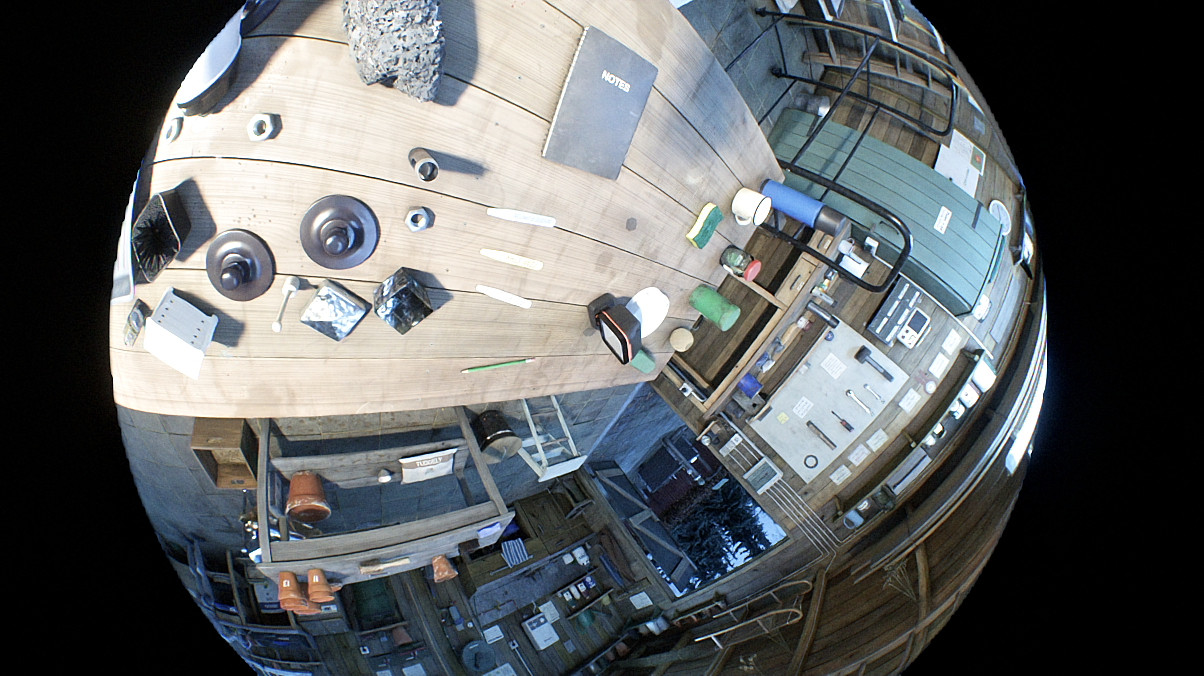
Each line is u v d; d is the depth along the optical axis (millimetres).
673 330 1007
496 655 2176
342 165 273
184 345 180
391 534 1027
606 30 318
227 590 953
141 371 152
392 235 364
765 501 2103
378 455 1347
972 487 627
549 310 625
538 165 417
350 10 136
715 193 676
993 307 846
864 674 380
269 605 1244
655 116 457
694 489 8660
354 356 434
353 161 278
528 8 257
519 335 623
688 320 1028
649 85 399
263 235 254
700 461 8063
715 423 2348
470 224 420
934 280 1079
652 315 779
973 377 926
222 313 257
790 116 1667
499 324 574
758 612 1881
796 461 1944
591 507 3626
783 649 1151
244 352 305
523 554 2889
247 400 340
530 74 322
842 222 606
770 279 2203
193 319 207
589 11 288
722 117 528
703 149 563
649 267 718
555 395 2411
